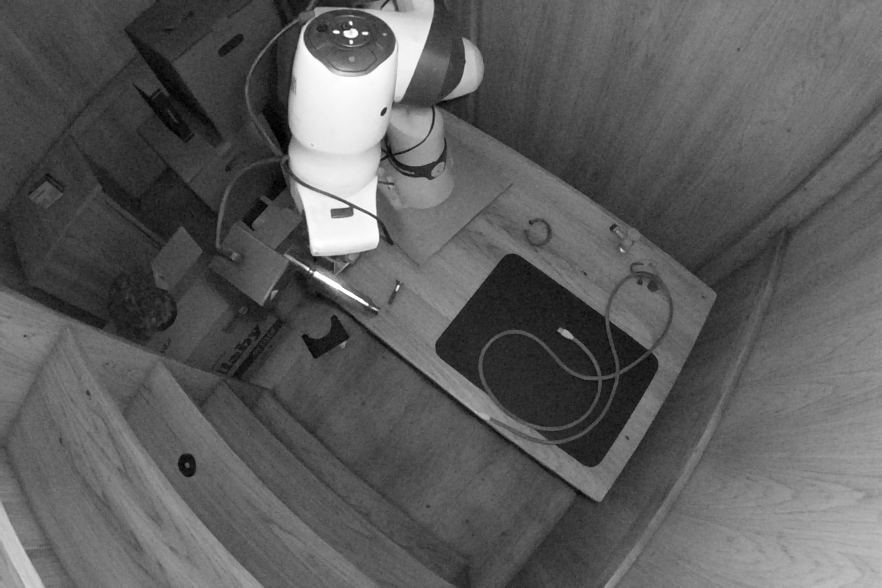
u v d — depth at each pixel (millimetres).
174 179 1530
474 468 1157
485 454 1170
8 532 136
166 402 649
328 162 328
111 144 1228
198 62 860
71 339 430
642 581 524
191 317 946
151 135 1169
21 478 357
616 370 801
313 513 813
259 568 555
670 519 595
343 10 264
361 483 1066
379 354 1274
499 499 1124
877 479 237
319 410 1219
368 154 343
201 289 971
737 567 361
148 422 635
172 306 924
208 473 608
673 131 902
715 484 544
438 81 365
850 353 393
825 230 620
